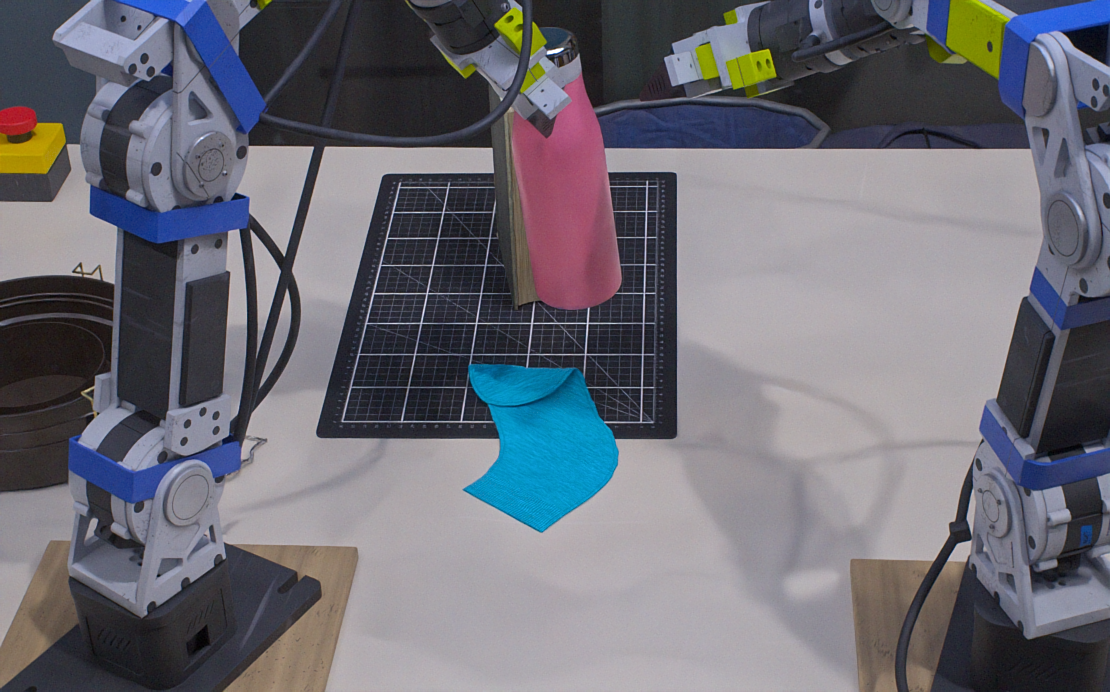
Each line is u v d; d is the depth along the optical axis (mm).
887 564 1419
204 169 1190
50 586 1436
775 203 1893
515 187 1680
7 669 1363
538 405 1616
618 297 1756
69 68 2211
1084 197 1060
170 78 1207
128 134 1175
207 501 1293
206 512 1301
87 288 1683
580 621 1399
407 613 1414
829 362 1661
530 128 1468
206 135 1182
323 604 1406
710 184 1930
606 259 1530
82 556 1324
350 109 2738
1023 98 1095
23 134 1938
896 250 1810
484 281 1788
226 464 1303
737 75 1330
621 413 1606
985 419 1226
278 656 1362
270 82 2720
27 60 2208
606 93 2268
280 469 1565
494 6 1371
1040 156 1099
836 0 1323
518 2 2639
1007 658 1265
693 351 1684
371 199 1931
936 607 1378
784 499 1507
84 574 1312
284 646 1371
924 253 1804
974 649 1280
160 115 1169
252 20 2669
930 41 1296
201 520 1300
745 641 1375
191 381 1250
